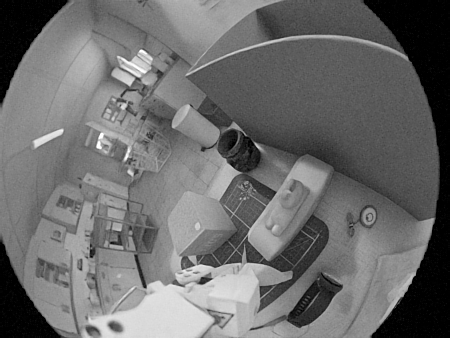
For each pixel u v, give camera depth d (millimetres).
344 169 131
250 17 148
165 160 2387
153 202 2233
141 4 386
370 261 67
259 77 96
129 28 690
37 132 619
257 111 157
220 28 628
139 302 1188
